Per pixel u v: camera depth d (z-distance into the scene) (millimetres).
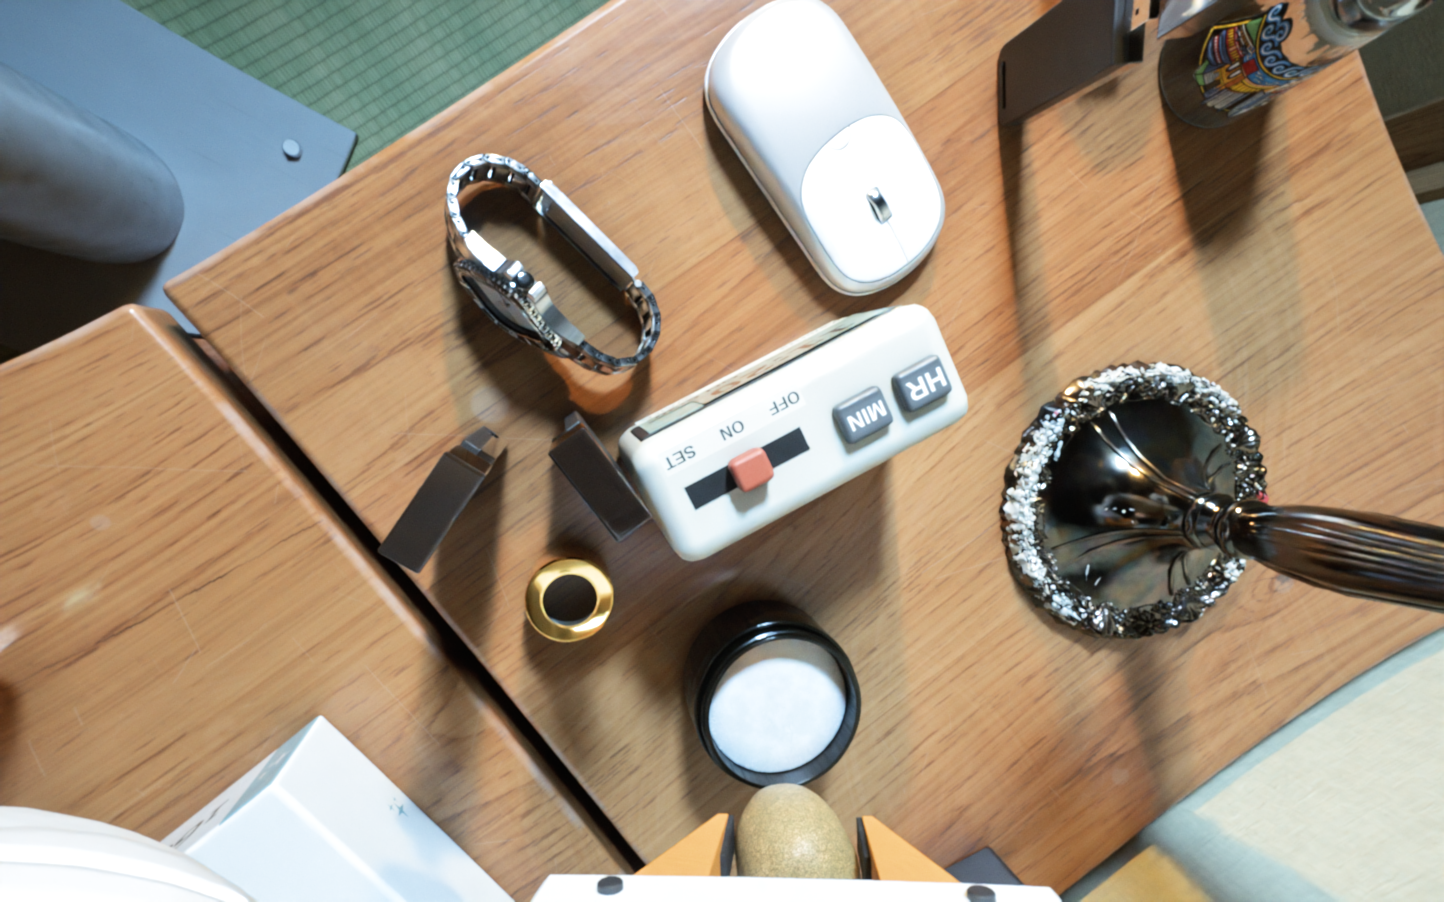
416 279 295
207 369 296
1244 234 358
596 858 339
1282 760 402
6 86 712
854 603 347
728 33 305
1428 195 831
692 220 312
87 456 284
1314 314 370
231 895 59
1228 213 356
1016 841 378
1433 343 382
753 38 290
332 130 947
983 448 349
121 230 845
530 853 333
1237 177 354
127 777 300
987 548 355
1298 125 356
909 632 353
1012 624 363
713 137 309
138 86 912
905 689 357
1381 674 416
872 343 258
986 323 341
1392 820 362
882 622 350
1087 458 348
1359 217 367
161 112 917
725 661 299
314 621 305
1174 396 355
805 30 292
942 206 318
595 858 339
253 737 306
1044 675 369
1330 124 358
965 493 350
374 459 301
